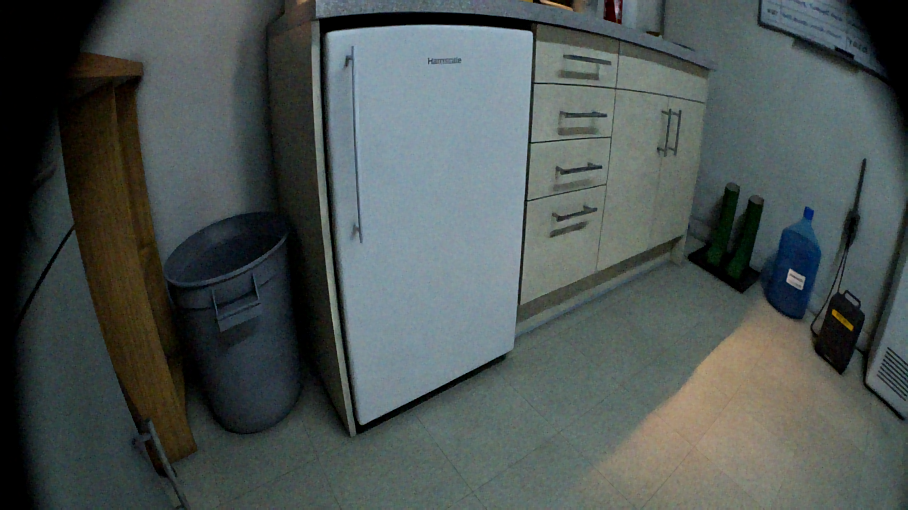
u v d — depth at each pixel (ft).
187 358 4.127
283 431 3.732
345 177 2.699
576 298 5.457
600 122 4.144
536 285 4.516
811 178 5.362
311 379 4.296
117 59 1.643
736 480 3.405
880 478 3.129
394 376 3.668
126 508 1.126
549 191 4.086
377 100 2.604
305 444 3.642
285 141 3.343
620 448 3.753
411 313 3.520
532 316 5.028
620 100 4.200
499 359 4.668
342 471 3.458
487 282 3.922
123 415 1.388
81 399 0.946
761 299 6.096
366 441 3.727
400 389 3.769
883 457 3.353
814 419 3.955
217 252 3.788
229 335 3.097
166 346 3.849
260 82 3.577
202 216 3.733
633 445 3.778
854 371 4.680
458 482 3.454
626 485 3.439
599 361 4.699
